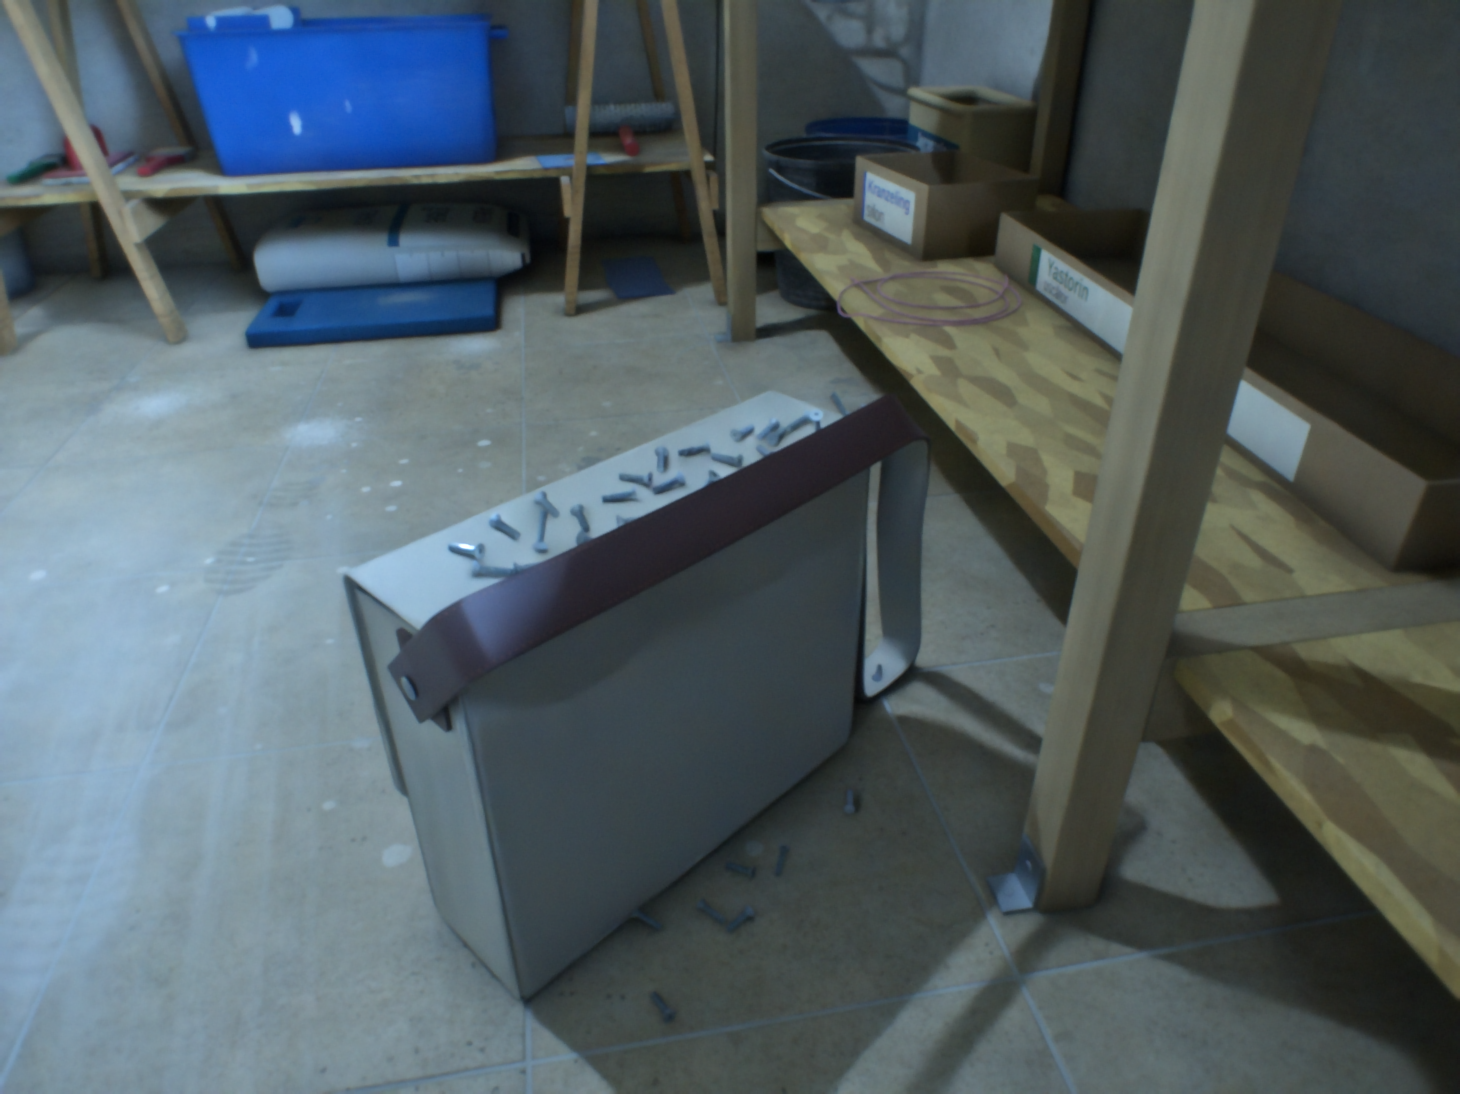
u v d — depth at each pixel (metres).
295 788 0.831
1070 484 0.794
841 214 1.600
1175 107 0.467
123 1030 0.643
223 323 1.884
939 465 1.332
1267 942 0.691
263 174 1.788
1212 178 0.446
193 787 0.833
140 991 0.668
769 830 0.786
